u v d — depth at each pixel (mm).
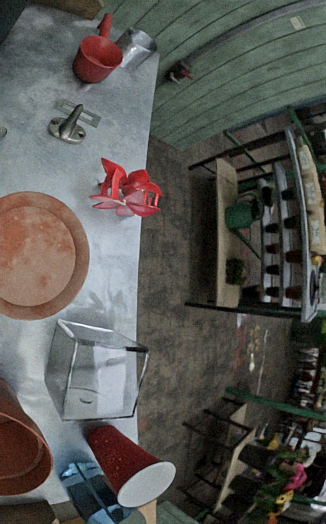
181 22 473
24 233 172
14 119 156
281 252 1355
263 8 325
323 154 5921
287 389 4122
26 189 177
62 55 178
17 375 157
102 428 207
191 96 968
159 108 1084
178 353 1504
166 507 1136
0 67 121
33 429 91
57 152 198
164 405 1377
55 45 165
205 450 1748
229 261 1413
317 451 4885
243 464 1236
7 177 161
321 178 4173
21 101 156
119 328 250
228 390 1950
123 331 253
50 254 191
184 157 1646
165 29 515
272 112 1763
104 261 241
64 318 203
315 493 2446
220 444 1185
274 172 1412
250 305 1462
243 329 2236
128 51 217
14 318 150
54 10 136
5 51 116
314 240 938
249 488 956
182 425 1507
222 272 1400
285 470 802
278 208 1387
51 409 175
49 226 191
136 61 243
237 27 458
